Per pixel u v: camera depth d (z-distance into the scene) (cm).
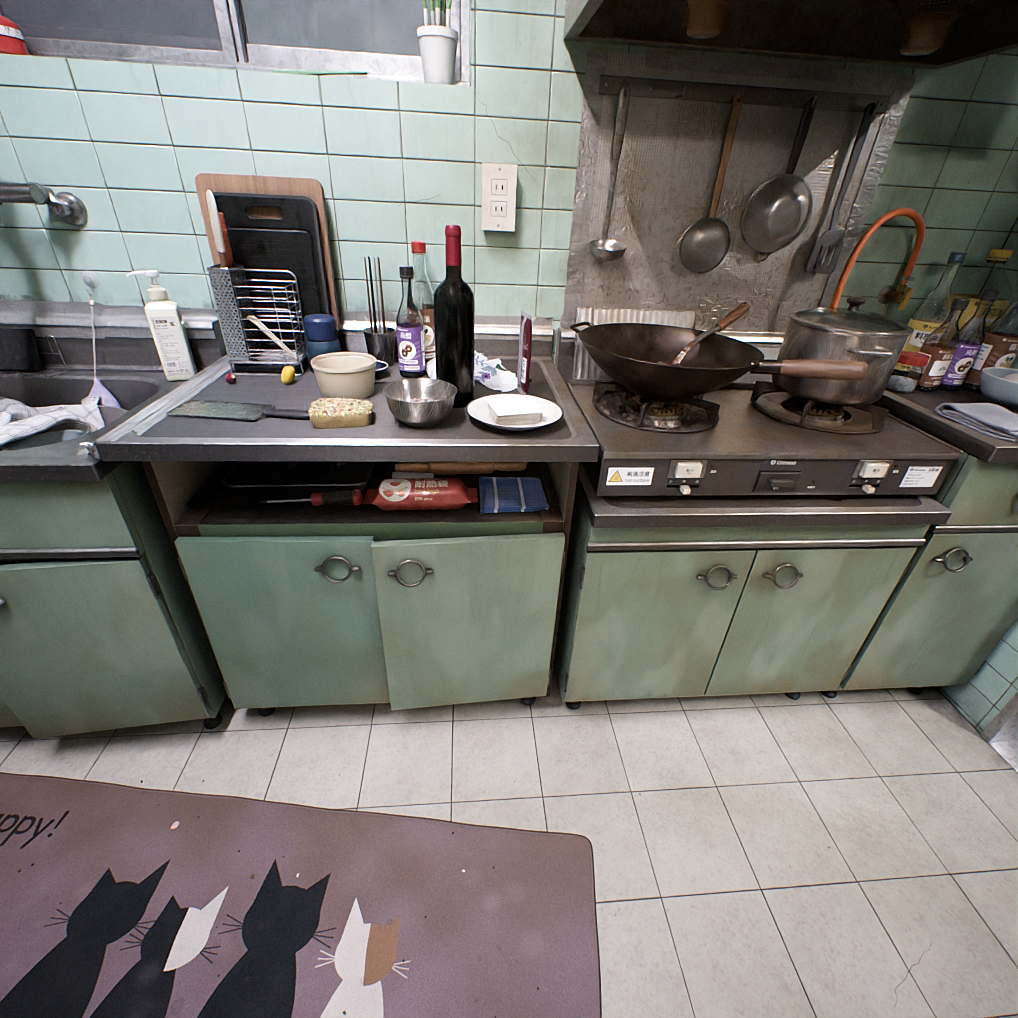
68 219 105.7
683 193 113.7
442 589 102.0
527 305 123.6
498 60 99.2
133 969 85.1
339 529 96.7
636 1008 83.9
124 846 100.8
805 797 115.5
